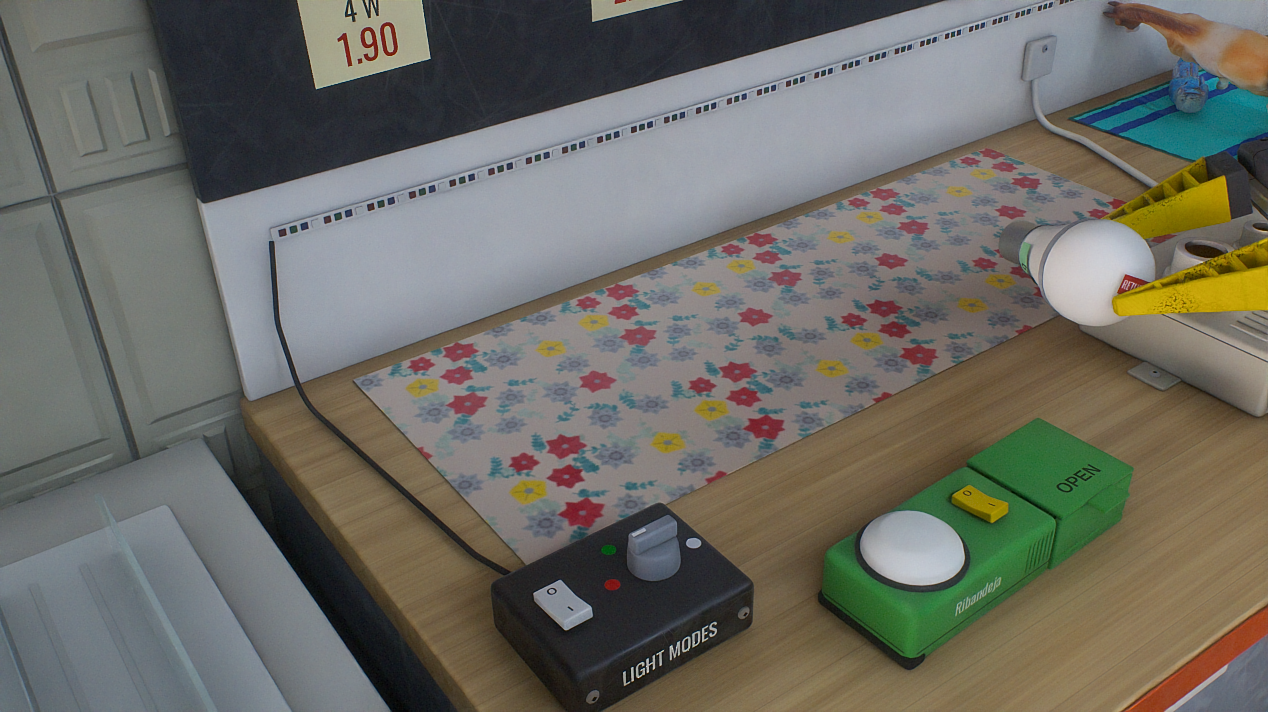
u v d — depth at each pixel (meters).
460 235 0.931
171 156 0.794
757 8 1.001
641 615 0.646
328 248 0.869
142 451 0.873
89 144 0.756
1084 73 1.314
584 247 1.009
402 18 0.822
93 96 0.749
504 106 0.899
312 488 0.801
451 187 0.904
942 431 0.836
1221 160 0.714
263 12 0.766
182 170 0.801
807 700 0.641
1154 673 0.651
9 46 0.713
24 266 0.765
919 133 1.197
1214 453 0.809
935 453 0.816
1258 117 1.284
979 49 1.195
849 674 0.655
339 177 0.850
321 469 0.818
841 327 0.951
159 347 0.841
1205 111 1.301
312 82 0.805
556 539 0.750
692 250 1.070
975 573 0.660
